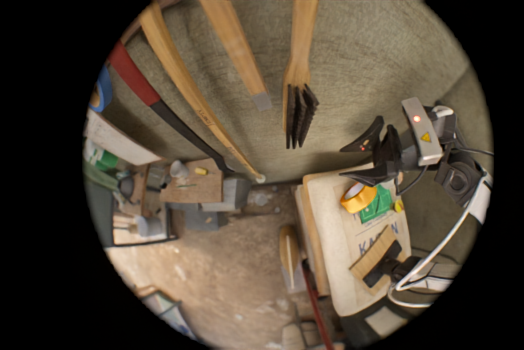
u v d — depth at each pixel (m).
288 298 0.641
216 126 0.180
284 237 0.656
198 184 0.366
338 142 0.485
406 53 0.108
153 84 0.102
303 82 0.150
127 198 0.186
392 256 0.214
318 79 0.196
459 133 0.137
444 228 0.174
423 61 0.105
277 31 0.106
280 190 1.145
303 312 0.540
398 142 0.118
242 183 0.688
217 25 0.050
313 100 0.138
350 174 0.194
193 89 0.108
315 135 0.402
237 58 0.088
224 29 0.056
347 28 0.098
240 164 0.540
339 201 0.329
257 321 0.445
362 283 0.192
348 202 0.256
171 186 0.354
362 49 0.129
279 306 0.584
